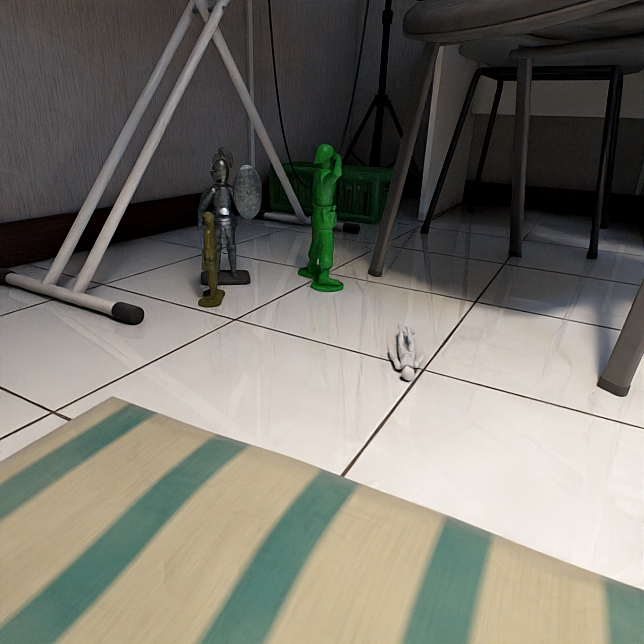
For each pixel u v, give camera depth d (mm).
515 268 1068
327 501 385
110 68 1049
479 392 565
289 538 349
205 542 345
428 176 1473
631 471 443
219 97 1358
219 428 482
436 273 1010
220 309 778
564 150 1753
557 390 576
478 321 770
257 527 358
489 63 1496
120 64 1068
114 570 323
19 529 349
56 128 974
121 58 1067
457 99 1567
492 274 1019
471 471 435
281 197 1587
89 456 424
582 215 1766
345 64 1935
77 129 1014
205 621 292
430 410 526
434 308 818
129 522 359
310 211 1544
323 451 454
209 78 1309
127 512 368
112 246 1118
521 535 369
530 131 1785
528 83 981
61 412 497
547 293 914
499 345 689
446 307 824
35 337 658
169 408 511
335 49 1843
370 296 862
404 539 352
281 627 290
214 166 833
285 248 1159
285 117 1655
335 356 638
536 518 386
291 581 318
